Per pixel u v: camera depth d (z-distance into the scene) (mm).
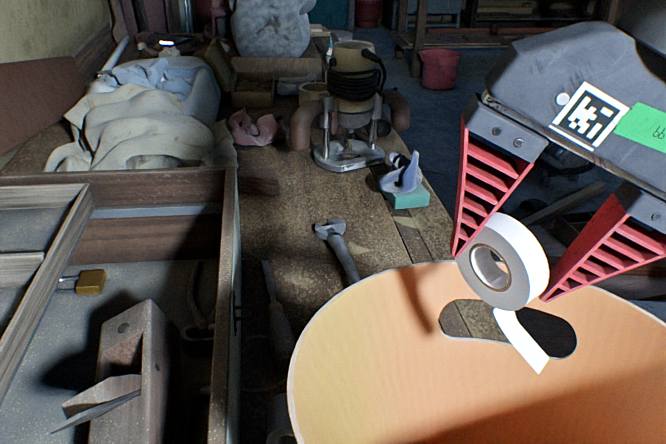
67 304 809
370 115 1219
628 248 304
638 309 402
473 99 286
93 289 824
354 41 1191
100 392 506
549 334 1980
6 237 762
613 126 265
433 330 464
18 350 564
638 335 403
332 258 941
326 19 6417
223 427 442
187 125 1125
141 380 572
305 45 2060
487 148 299
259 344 760
